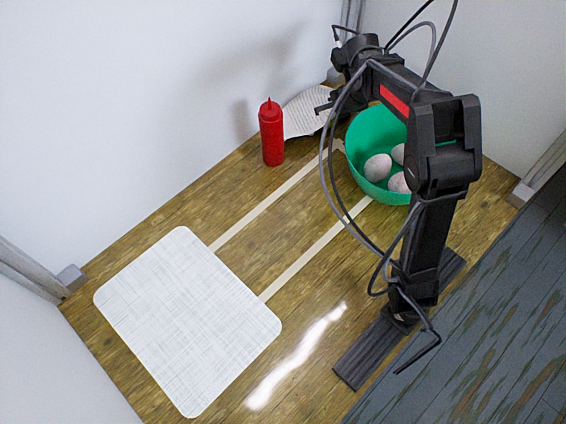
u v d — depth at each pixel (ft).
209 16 2.469
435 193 1.871
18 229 2.442
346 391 2.627
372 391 4.892
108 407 2.194
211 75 2.787
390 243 3.106
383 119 3.348
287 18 2.983
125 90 2.367
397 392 4.882
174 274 3.019
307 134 3.607
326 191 2.130
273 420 2.558
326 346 2.760
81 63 2.080
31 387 1.564
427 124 1.756
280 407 2.592
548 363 5.004
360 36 2.578
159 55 2.385
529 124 2.996
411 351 5.097
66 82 2.086
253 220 3.223
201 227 3.204
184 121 2.878
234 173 3.437
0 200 2.237
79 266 3.044
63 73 2.046
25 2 1.743
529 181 3.147
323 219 3.214
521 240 5.770
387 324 2.754
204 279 2.995
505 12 2.630
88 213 2.769
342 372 2.621
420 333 5.197
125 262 3.079
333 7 3.298
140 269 3.043
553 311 5.296
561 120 2.811
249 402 2.609
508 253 5.682
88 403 1.973
